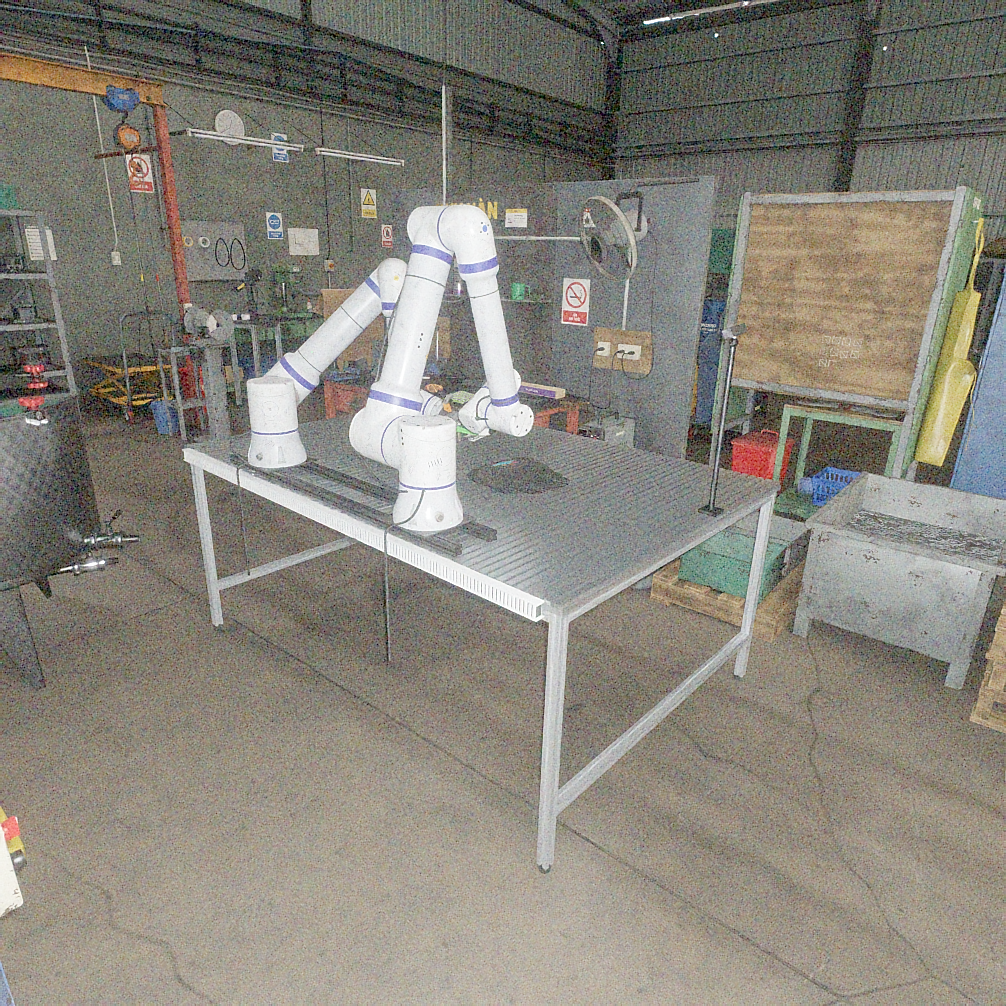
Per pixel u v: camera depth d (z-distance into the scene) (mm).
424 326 1959
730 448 6084
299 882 1843
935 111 9484
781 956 1681
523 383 4183
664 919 1767
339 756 2300
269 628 3052
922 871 1925
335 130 8219
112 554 3728
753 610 2651
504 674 2767
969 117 9168
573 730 2454
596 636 3057
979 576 2599
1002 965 1674
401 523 1872
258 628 3050
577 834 2017
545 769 1776
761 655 2945
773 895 1841
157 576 3497
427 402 2622
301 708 2533
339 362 4753
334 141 8243
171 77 6723
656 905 1804
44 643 2895
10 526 2382
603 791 2180
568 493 2318
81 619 3085
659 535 2007
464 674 2760
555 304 4025
